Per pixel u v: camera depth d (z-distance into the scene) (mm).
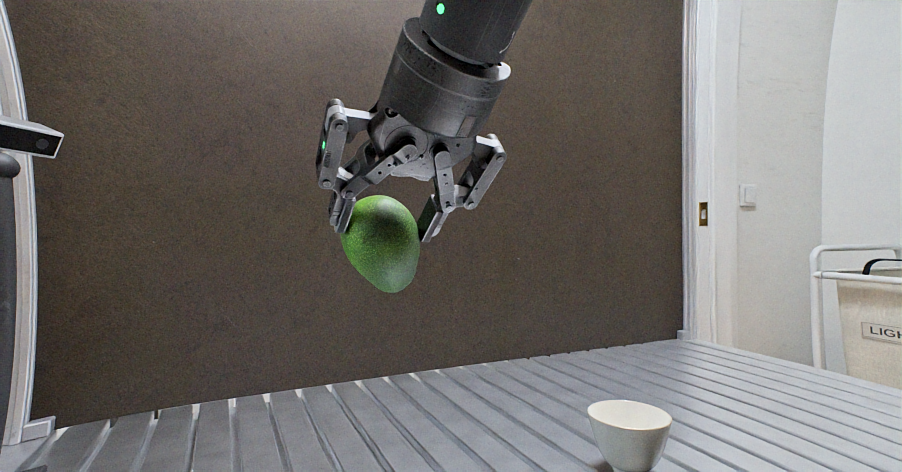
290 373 793
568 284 1004
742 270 1990
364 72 835
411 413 684
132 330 709
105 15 697
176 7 728
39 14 675
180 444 605
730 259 1932
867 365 1703
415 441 599
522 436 606
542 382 813
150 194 716
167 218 724
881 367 1677
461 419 661
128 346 708
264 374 778
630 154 1063
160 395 724
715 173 1910
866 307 1686
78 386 689
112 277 700
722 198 1927
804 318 2125
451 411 690
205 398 746
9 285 518
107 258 697
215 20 747
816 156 2142
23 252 651
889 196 1987
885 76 2012
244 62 762
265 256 776
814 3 2103
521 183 958
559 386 806
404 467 532
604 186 1037
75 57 685
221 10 750
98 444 650
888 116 1997
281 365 787
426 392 770
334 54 815
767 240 2043
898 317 1631
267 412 701
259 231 773
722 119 1922
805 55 2101
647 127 1081
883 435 648
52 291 677
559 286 995
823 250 1771
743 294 1993
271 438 612
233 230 758
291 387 794
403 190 864
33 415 675
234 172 758
